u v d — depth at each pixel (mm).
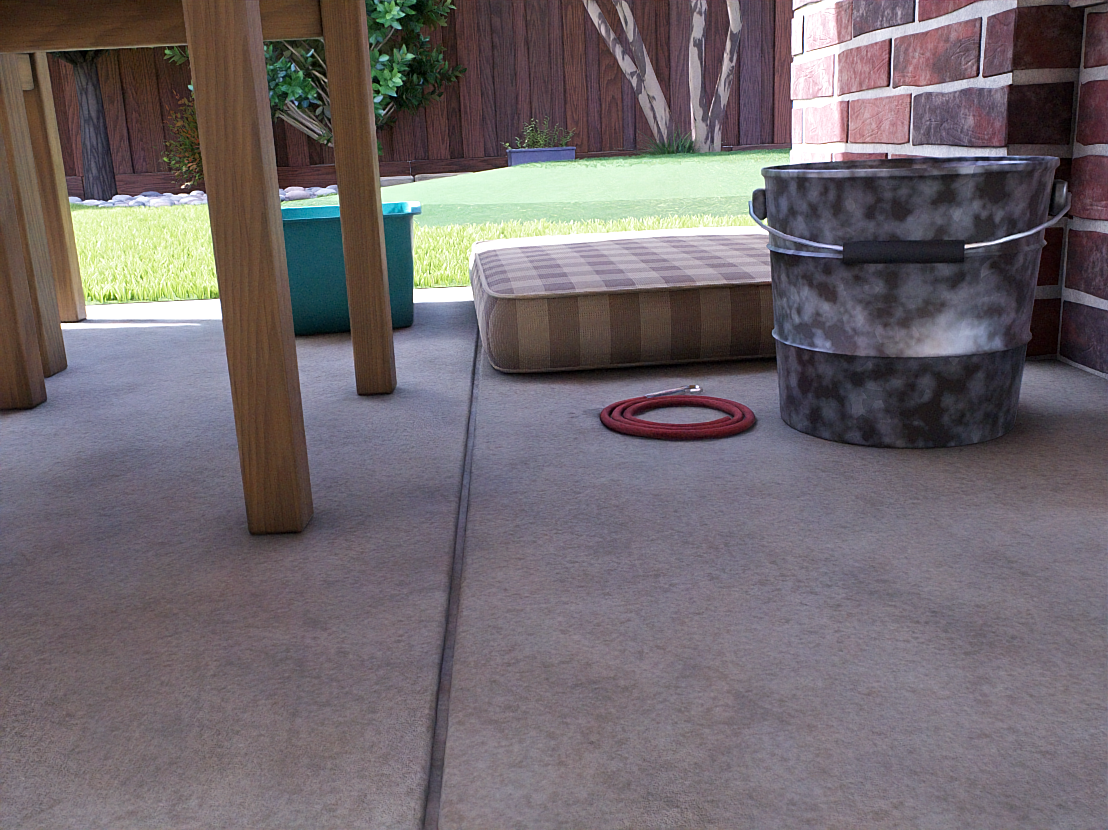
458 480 856
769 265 1293
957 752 457
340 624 606
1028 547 670
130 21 1068
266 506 745
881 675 523
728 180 3689
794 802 428
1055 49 1094
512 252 1571
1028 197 832
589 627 589
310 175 7019
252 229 695
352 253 1117
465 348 1395
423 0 6162
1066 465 823
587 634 580
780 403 984
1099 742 459
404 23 6204
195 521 787
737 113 7062
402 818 430
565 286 1216
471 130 6999
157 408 1143
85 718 517
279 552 719
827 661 539
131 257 2602
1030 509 734
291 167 7001
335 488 848
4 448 1012
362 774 461
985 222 821
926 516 730
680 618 594
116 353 1474
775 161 4014
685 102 7014
